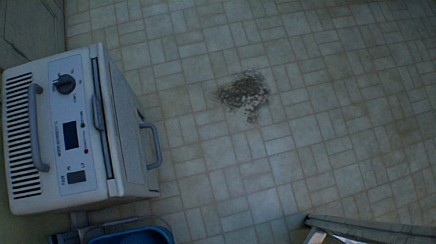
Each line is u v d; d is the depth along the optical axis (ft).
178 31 3.645
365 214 3.213
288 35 3.689
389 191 3.282
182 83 3.490
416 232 1.361
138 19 3.669
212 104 3.445
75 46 3.558
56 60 1.817
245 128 3.394
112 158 1.705
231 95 3.472
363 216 3.208
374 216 3.210
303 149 3.363
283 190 3.250
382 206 3.239
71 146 1.693
